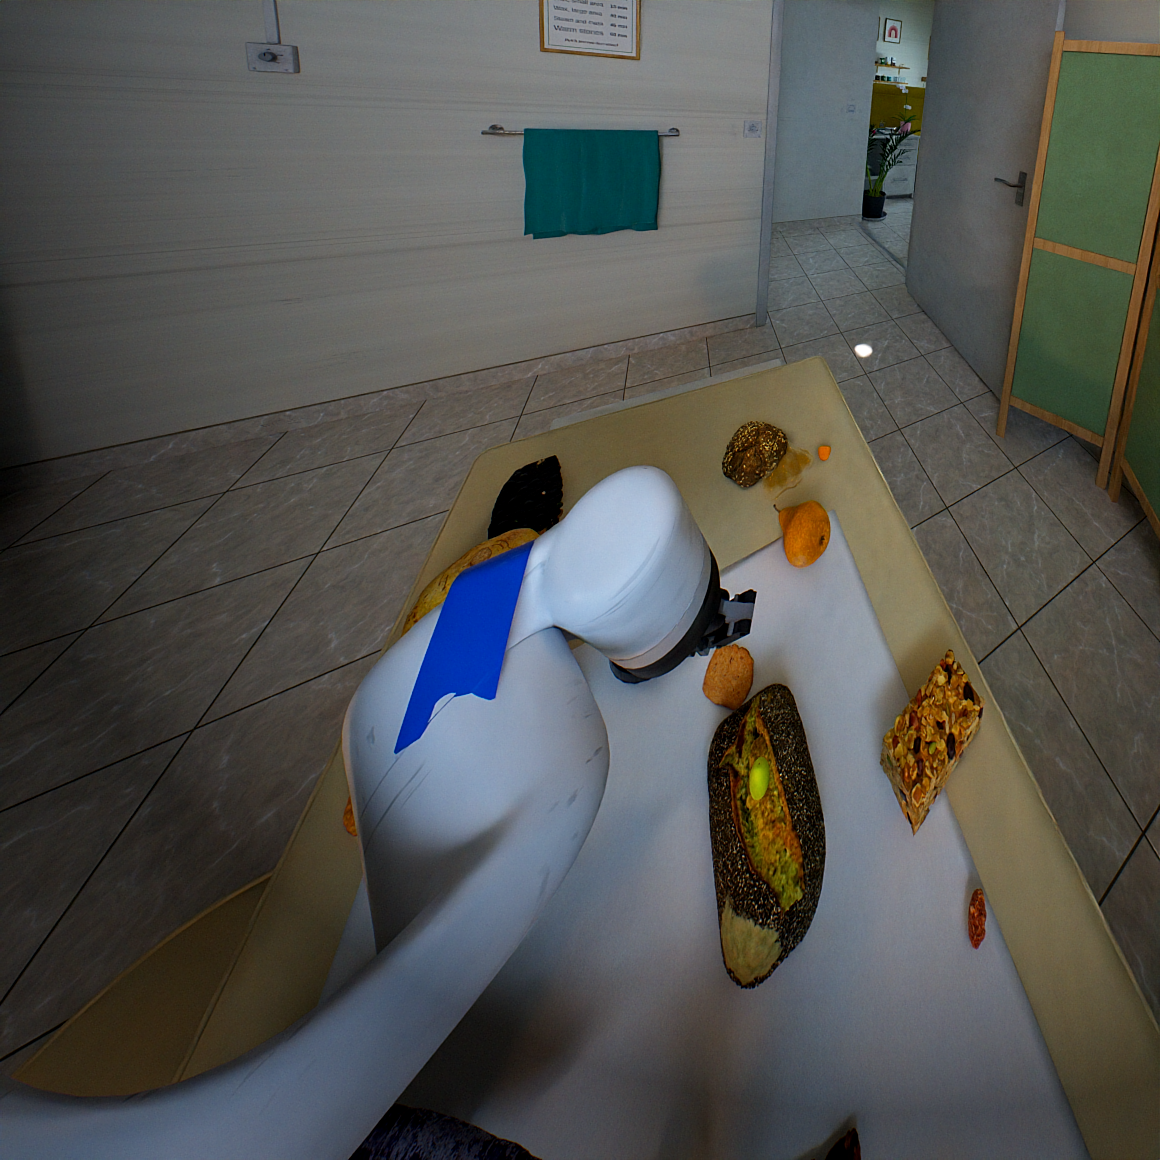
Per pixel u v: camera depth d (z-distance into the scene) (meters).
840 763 0.437
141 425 1.243
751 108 1.999
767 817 0.375
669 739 0.441
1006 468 1.524
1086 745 0.894
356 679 0.883
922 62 7.631
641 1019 0.313
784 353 2.010
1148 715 0.947
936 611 0.571
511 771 0.181
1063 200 1.479
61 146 1.101
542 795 0.177
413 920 0.146
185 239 1.227
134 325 1.207
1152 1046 0.322
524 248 1.642
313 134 1.318
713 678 0.484
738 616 0.354
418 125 1.434
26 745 0.767
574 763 0.190
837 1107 0.292
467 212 1.537
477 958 0.152
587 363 1.817
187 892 0.655
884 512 0.693
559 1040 0.304
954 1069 0.307
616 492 0.266
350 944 0.328
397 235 1.453
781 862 0.356
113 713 0.811
